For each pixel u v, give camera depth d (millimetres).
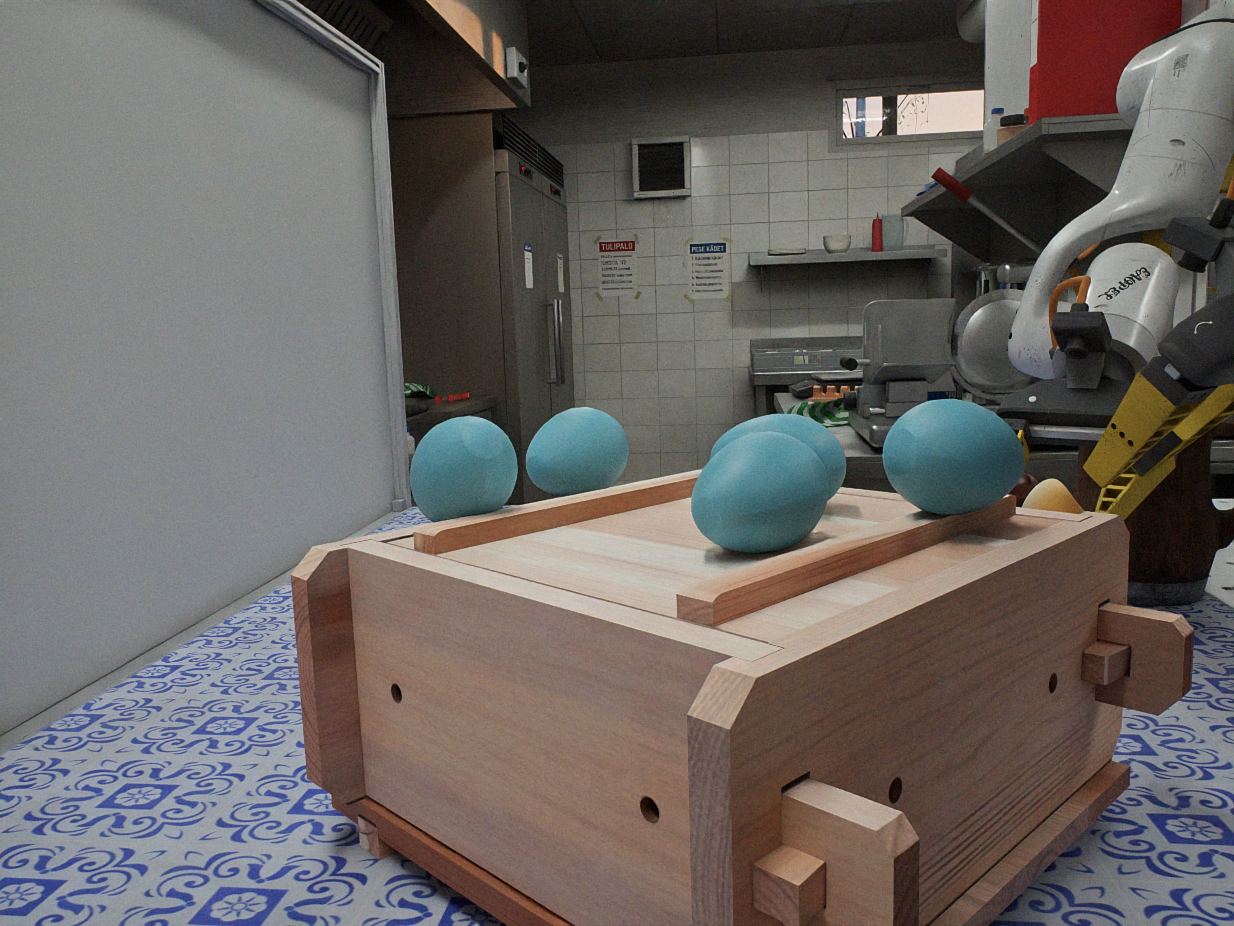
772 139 5041
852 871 315
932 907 417
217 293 1034
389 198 1505
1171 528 904
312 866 530
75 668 803
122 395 871
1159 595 922
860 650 361
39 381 767
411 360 4013
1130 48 1813
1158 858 510
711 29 4570
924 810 405
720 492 457
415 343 4001
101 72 849
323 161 1308
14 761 675
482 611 443
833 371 4449
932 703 403
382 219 1503
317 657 519
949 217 3220
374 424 1476
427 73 3801
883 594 406
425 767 496
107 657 844
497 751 448
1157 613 516
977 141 5001
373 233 1485
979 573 432
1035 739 481
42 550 768
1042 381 809
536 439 627
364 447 1435
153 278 920
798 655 336
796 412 2478
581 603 407
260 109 1135
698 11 4293
